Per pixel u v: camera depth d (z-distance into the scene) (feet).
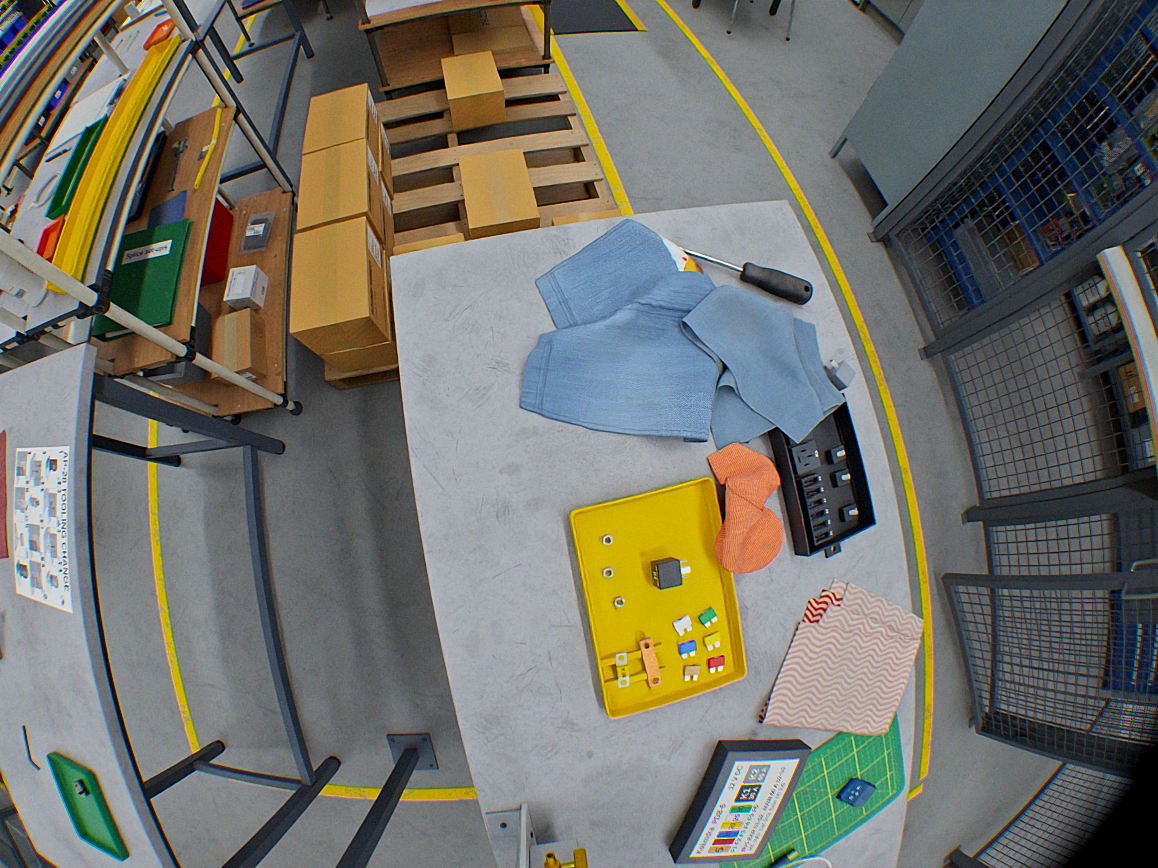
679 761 1.110
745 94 5.956
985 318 3.207
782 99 5.934
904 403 4.140
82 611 1.335
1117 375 3.089
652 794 1.064
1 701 1.020
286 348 4.797
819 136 5.631
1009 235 3.926
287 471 4.315
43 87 1.293
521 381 1.648
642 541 1.419
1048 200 3.068
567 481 1.516
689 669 1.224
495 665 1.303
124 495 4.243
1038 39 1.440
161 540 4.053
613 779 1.106
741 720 1.144
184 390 4.215
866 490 1.326
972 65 2.422
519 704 1.246
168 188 3.282
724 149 5.512
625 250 1.780
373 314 3.361
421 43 5.861
